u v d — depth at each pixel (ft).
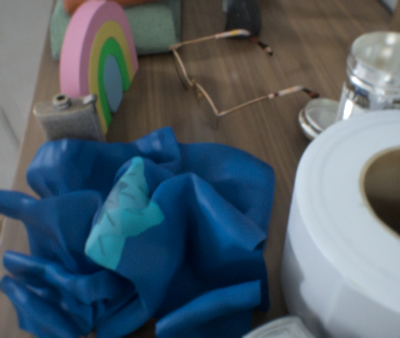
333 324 0.766
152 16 1.700
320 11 1.955
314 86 1.567
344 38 1.787
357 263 0.677
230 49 1.761
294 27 1.865
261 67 1.663
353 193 0.772
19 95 3.501
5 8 2.977
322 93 1.537
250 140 1.381
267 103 1.509
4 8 2.975
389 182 0.928
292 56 1.709
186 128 1.433
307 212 0.751
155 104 1.528
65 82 1.211
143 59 1.733
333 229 0.722
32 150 1.387
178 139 1.397
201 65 1.688
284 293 0.987
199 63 1.698
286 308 0.988
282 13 1.955
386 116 0.916
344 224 0.728
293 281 0.885
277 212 1.179
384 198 0.971
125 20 1.502
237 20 1.754
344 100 1.032
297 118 1.447
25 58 3.277
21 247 1.130
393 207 0.995
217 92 1.564
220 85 1.592
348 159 0.831
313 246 0.725
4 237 1.154
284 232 1.132
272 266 1.064
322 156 0.842
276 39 1.802
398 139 0.863
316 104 1.395
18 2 2.965
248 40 1.804
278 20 1.912
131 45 1.587
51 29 1.687
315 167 0.822
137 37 1.682
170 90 1.582
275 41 1.791
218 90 1.572
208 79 1.622
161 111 1.500
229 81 1.608
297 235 0.798
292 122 1.434
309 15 1.933
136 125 1.453
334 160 0.831
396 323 0.647
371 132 0.881
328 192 0.777
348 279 0.664
